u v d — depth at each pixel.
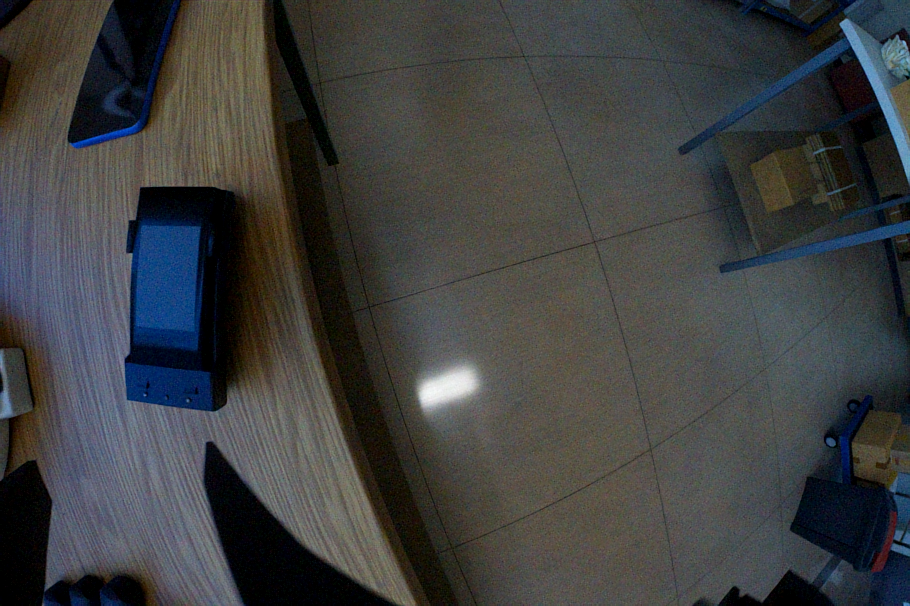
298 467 0.167
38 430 0.119
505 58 1.153
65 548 0.112
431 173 1.032
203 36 0.174
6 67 0.115
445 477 0.940
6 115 0.121
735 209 1.373
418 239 1.000
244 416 0.163
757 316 1.338
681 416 1.167
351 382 0.708
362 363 0.719
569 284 1.105
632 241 1.189
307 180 0.729
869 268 1.796
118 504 0.132
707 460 1.184
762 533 1.246
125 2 0.149
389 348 0.945
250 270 0.173
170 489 0.144
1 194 0.120
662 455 1.130
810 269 1.516
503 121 1.116
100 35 0.143
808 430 1.393
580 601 0.990
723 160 1.395
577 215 1.142
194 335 0.133
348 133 0.980
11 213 0.123
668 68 1.384
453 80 1.089
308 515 0.165
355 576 0.166
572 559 1.002
